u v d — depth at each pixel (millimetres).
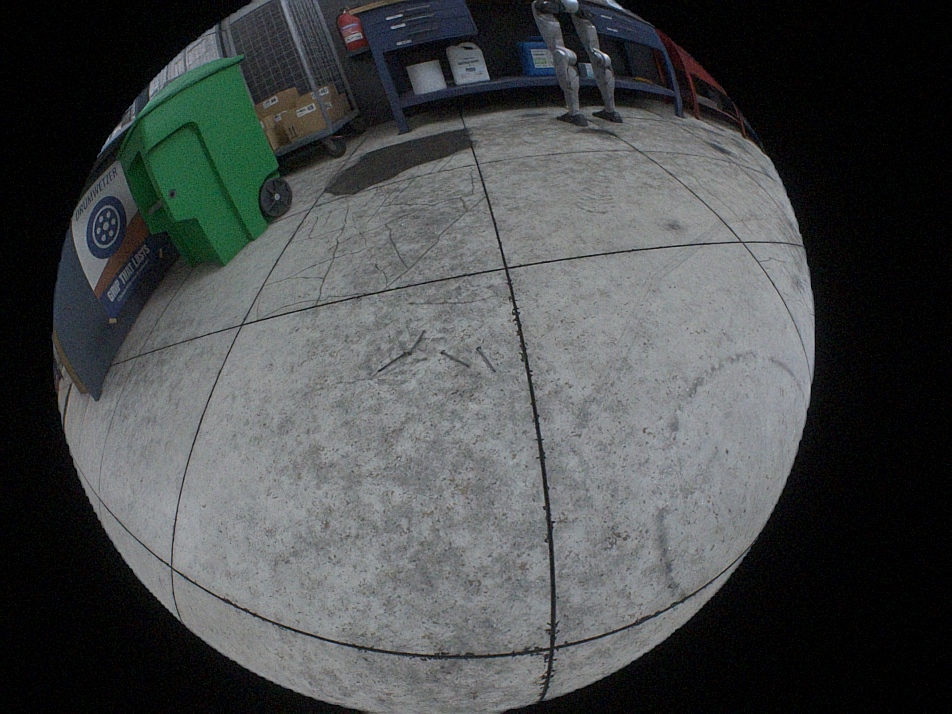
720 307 419
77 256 654
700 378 360
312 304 699
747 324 376
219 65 663
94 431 661
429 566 311
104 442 599
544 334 490
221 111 800
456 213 808
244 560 342
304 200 1249
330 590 305
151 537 366
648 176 763
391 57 1719
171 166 731
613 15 821
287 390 546
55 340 623
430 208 863
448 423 434
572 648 194
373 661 227
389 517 363
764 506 180
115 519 389
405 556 325
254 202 1068
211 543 363
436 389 475
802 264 364
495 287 587
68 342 616
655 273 511
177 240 1100
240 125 900
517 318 531
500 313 542
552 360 456
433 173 1053
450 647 234
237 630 247
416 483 387
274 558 342
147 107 472
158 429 568
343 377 534
